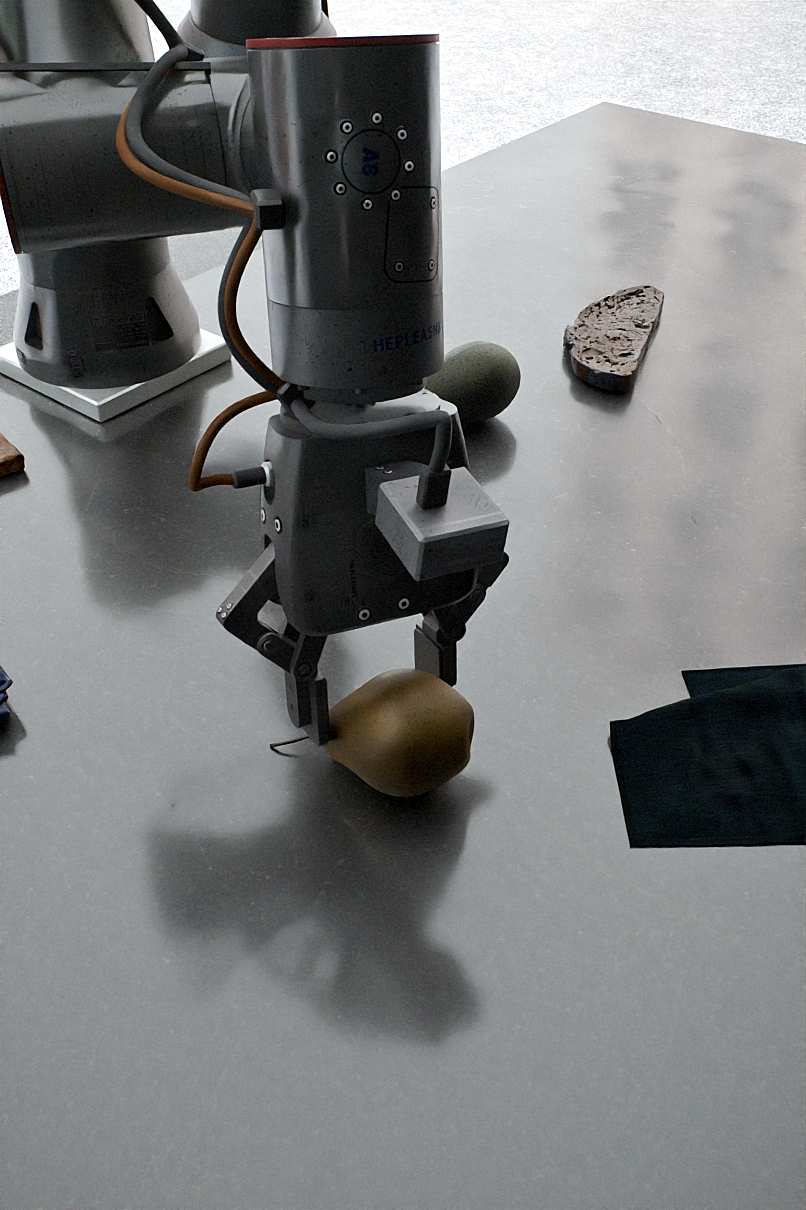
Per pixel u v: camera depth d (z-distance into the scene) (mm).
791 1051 497
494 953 536
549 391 944
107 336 900
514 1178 457
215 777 622
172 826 596
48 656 698
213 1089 486
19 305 924
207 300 1084
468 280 1114
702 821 593
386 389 519
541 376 964
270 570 558
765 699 649
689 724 641
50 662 694
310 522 534
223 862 578
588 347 970
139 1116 478
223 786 617
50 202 539
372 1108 479
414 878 569
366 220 478
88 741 643
